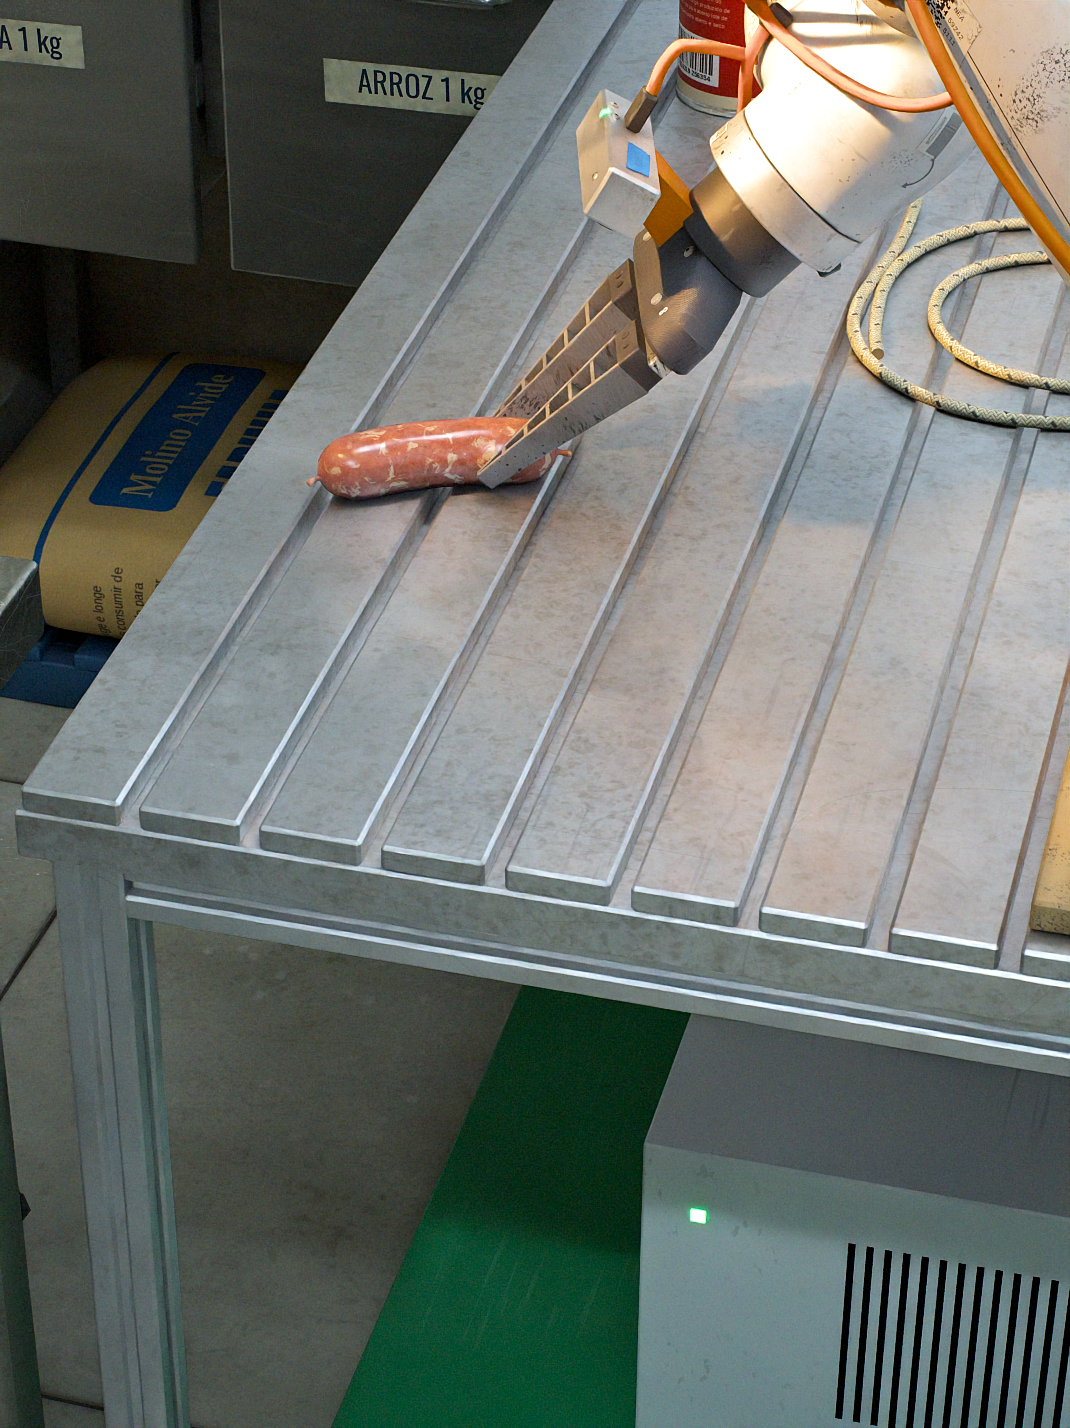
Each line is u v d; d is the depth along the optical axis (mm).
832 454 1579
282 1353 2352
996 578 1490
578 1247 2111
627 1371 2023
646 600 1474
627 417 1607
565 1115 2213
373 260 2601
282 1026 2644
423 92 2511
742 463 1571
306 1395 2320
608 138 1464
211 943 2729
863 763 1374
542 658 1437
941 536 1519
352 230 2592
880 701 1411
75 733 1390
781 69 1467
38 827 1367
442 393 1625
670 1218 1882
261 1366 2342
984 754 1379
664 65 1471
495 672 1428
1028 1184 1831
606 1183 2159
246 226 2615
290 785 1360
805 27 1460
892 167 1445
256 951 2721
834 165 1444
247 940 2732
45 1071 2598
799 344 1667
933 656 1439
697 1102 1886
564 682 1422
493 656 1438
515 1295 2076
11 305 3275
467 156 1842
